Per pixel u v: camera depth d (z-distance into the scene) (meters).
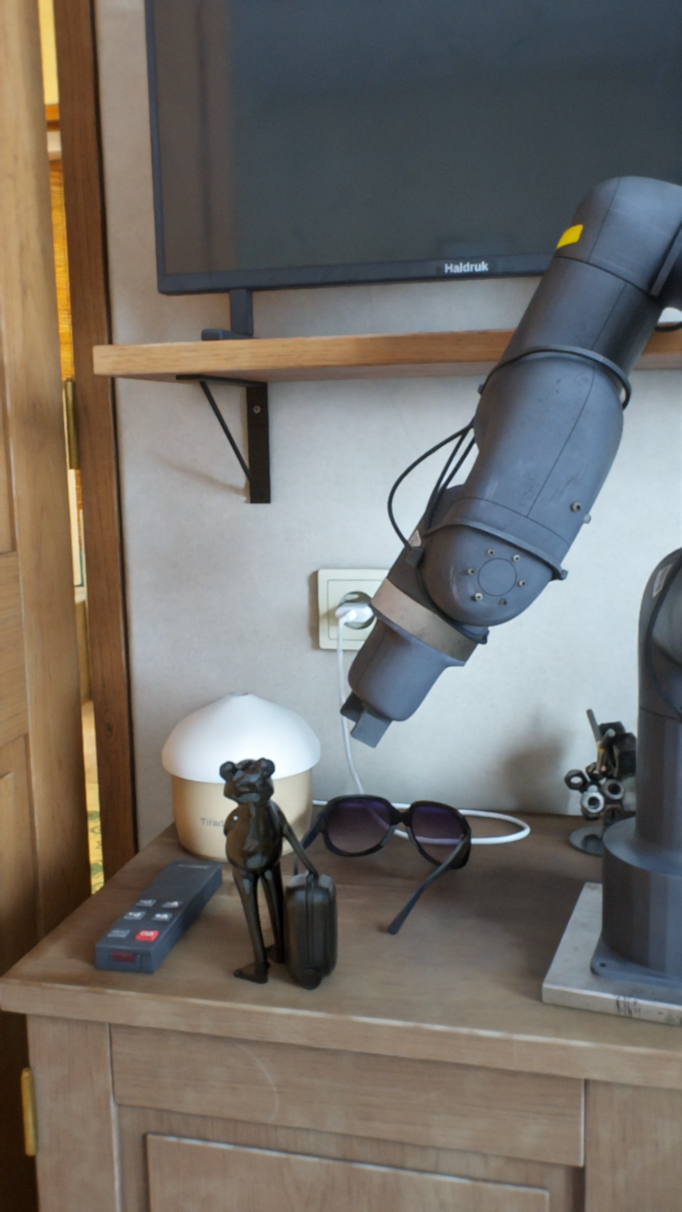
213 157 0.943
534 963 0.784
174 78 0.940
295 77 0.916
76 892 1.185
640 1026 0.700
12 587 1.048
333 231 0.928
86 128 1.098
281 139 0.927
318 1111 0.748
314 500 1.101
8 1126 1.062
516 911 0.869
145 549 1.153
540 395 0.643
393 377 1.044
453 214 0.903
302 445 1.095
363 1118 0.740
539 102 0.874
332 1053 0.738
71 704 1.167
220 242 0.953
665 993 0.711
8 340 1.035
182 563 1.146
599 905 0.843
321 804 1.118
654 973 0.726
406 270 0.919
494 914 0.864
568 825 1.052
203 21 0.927
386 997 0.742
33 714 1.090
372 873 0.949
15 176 1.043
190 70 0.936
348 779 1.138
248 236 0.946
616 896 0.748
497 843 1.011
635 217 0.664
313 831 0.953
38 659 1.098
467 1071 0.717
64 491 1.144
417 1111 0.730
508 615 0.668
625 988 0.718
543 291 0.693
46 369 1.104
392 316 1.055
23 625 1.070
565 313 0.677
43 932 1.119
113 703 1.190
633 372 1.010
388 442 1.074
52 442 1.118
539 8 0.863
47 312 1.105
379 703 0.717
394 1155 0.747
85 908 0.891
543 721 1.080
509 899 0.891
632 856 0.743
